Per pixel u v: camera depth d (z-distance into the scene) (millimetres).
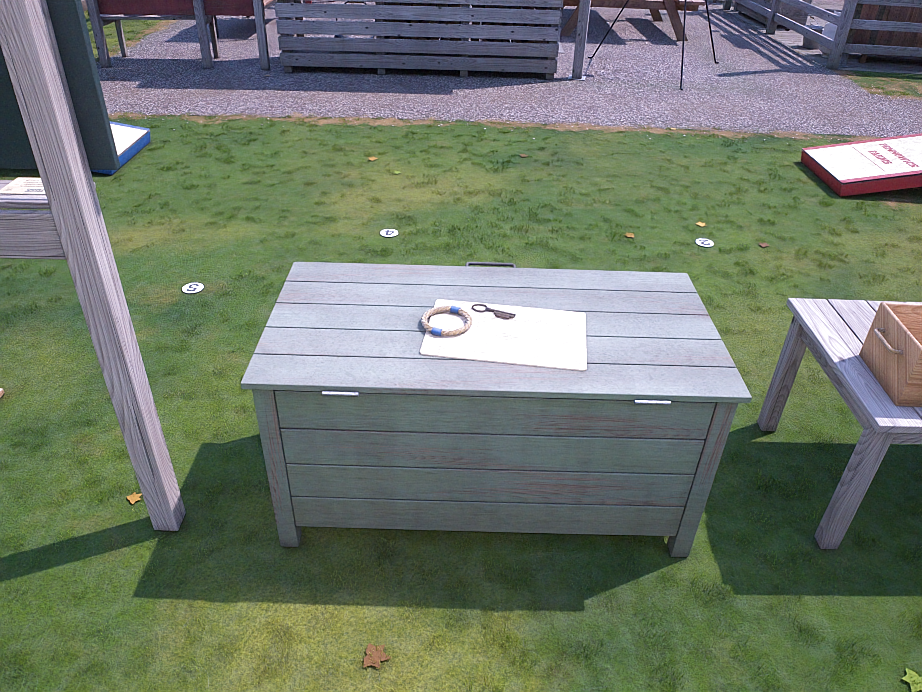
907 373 1674
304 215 3706
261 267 3224
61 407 2372
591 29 8295
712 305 3046
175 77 6010
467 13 5897
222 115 5121
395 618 1744
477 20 5928
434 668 1636
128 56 6645
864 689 1608
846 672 1644
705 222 3769
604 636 1716
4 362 2574
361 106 5384
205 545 1912
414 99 5579
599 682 1616
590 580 1852
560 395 1573
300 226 3594
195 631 1696
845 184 4086
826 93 6163
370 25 5960
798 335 2138
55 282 3069
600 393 1570
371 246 3426
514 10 5879
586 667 1647
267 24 8074
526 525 1855
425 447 1702
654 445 1689
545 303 1884
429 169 4307
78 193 1381
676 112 5487
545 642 1699
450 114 5265
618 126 5134
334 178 4148
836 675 1624
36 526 1945
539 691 1595
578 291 1942
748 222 3786
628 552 1931
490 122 5105
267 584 1815
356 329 1761
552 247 3468
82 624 1699
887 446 1726
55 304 2918
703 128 5159
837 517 1872
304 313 1812
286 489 1785
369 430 1681
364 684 1598
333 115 5176
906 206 4053
